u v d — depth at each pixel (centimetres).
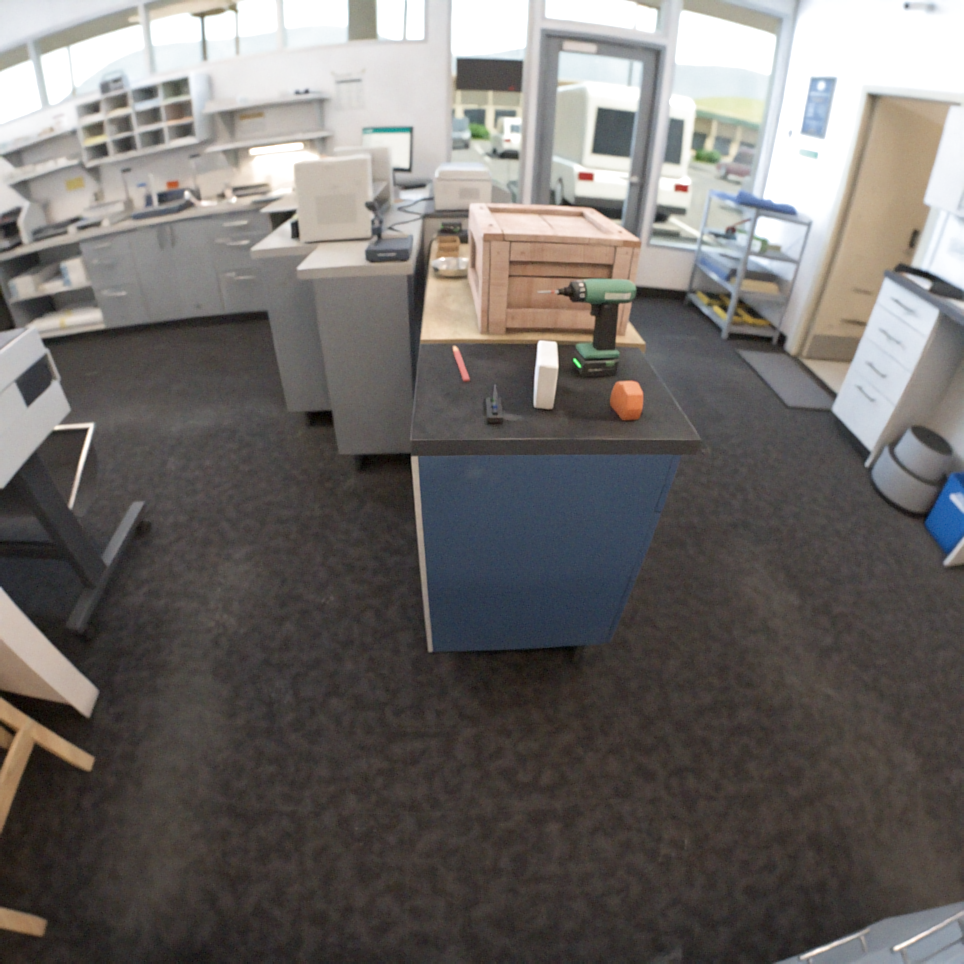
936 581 169.8
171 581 166.1
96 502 196.0
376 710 135.5
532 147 325.0
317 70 276.5
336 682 141.6
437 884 99.5
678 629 158.3
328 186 169.0
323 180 167.2
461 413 98.6
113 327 341.1
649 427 97.1
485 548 111.9
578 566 118.0
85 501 158.3
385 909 94.0
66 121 263.9
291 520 192.9
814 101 255.1
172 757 117.6
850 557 182.1
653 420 99.1
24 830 91.2
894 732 122.2
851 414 240.6
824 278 296.6
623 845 106.6
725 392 283.7
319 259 165.0
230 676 139.9
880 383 215.8
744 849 102.5
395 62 278.3
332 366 182.3
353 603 164.3
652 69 286.1
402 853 105.1
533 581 120.8
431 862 103.7
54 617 147.9
